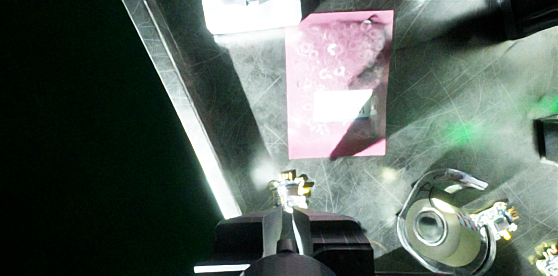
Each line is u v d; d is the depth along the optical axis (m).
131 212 1.041
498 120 0.222
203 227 1.076
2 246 1.031
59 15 0.889
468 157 0.227
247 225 0.109
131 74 0.938
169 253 1.088
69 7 0.886
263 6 0.173
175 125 0.984
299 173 0.219
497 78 0.214
